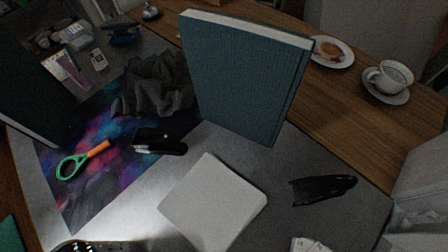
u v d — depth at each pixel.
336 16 1.228
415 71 1.446
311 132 0.432
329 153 0.404
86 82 0.525
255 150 0.414
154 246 0.323
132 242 0.322
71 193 0.372
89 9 1.297
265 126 0.349
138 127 0.452
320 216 0.340
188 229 0.327
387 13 1.199
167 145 0.426
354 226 0.327
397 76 0.470
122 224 0.342
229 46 0.234
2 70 0.295
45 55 1.319
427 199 0.273
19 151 0.429
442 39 2.104
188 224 0.331
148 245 0.324
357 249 0.306
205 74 0.309
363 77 0.494
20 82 0.333
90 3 1.276
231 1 0.762
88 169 0.400
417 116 0.445
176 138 0.434
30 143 0.441
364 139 0.417
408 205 0.315
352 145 0.411
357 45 1.340
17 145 0.439
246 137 0.426
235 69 0.265
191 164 0.403
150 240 0.328
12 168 1.350
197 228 0.327
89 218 0.346
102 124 0.460
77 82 0.526
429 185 0.262
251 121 0.359
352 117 0.449
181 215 0.339
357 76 0.520
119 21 0.727
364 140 0.416
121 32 0.660
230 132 0.438
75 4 1.575
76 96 0.518
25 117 0.335
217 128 0.445
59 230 0.334
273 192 0.368
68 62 0.454
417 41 1.302
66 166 0.404
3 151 1.437
